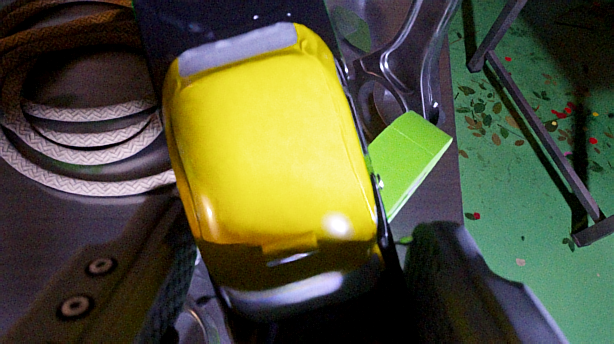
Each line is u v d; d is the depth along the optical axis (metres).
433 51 0.226
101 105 0.311
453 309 0.072
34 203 0.266
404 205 0.294
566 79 1.628
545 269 1.200
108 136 0.286
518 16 1.804
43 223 0.260
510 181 1.347
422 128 0.182
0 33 0.324
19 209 0.263
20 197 0.267
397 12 0.405
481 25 1.746
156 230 0.082
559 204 1.321
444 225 0.095
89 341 0.056
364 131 0.312
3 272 0.243
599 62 1.701
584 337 1.111
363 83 0.286
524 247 1.229
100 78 0.324
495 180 1.343
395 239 0.280
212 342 0.219
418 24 0.224
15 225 0.258
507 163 1.384
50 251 0.252
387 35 0.386
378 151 0.166
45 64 0.325
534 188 1.343
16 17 0.335
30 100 0.306
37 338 0.055
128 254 0.072
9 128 0.285
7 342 0.054
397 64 0.254
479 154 1.391
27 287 0.240
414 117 0.188
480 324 0.067
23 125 0.273
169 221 0.085
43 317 0.058
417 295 0.098
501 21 1.385
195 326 0.239
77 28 0.330
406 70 0.250
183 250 0.094
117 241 0.076
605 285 1.195
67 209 0.266
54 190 0.272
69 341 0.055
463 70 1.594
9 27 0.331
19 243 0.252
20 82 0.297
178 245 0.090
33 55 0.312
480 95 1.534
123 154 0.281
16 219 0.260
